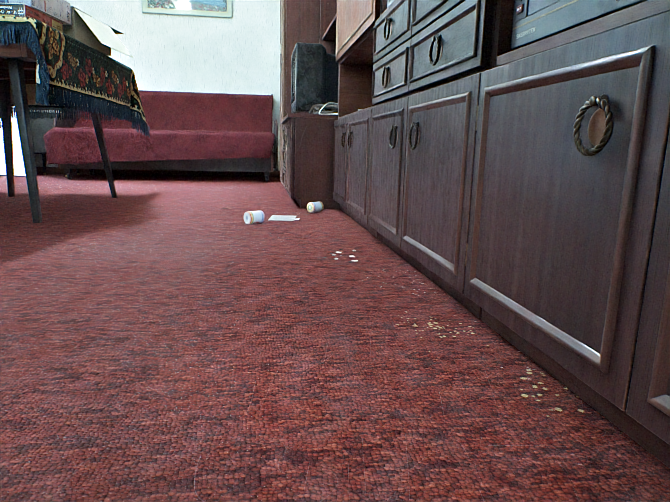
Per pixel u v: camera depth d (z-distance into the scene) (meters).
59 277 1.243
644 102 0.517
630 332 0.543
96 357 0.788
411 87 1.311
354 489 0.498
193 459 0.539
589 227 0.609
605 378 0.583
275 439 0.579
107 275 1.271
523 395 0.696
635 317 0.536
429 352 0.837
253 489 0.494
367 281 1.270
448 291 1.173
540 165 0.714
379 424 0.616
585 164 0.616
